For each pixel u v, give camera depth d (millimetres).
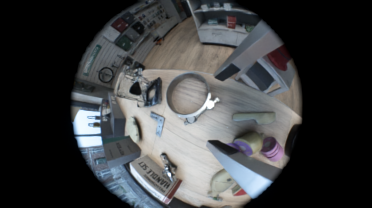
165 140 160
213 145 54
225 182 75
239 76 549
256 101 96
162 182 99
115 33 437
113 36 449
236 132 105
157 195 65
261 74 351
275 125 67
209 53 835
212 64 796
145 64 1497
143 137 195
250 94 103
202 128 132
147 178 94
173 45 1194
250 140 68
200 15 435
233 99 117
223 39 604
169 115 165
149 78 225
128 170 152
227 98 122
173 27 1483
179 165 135
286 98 307
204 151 122
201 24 575
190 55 956
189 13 1208
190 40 1033
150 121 189
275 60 140
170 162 145
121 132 247
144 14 592
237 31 376
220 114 123
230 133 109
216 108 127
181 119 152
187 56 974
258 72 365
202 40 776
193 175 117
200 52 895
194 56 923
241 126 103
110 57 732
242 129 101
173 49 1155
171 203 79
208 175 105
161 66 1174
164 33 1384
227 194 65
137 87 109
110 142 124
